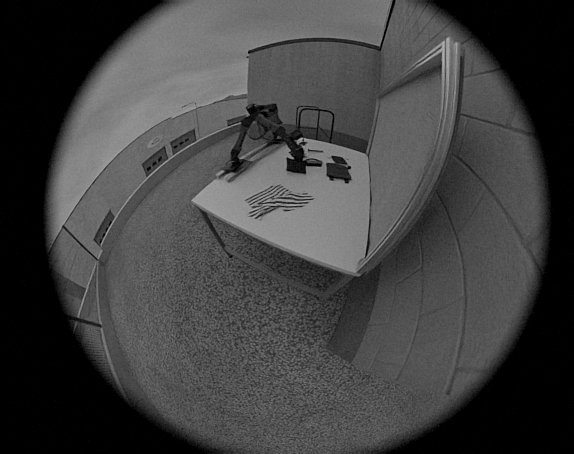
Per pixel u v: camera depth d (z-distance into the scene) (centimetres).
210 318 87.2
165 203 192.8
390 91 46.7
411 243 48.9
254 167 104.5
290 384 44.9
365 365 24.2
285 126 358.8
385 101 64.0
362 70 148.5
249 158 116.9
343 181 95.9
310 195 82.4
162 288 88.6
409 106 26.0
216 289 111.2
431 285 23.6
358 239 62.9
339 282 66.3
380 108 85.1
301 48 136.2
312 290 101.5
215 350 61.4
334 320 99.2
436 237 30.3
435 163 14.5
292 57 169.8
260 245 152.8
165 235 143.5
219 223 169.8
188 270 117.9
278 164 108.2
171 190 223.1
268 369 58.2
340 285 68.8
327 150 137.0
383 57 67.7
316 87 238.0
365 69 141.9
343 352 49.9
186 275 112.9
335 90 228.1
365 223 69.9
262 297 113.5
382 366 16.1
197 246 142.1
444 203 28.1
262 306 107.2
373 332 40.9
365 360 27.5
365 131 280.7
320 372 57.0
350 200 81.9
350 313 84.0
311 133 348.5
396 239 31.6
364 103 224.5
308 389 39.2
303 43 117.8
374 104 213.4
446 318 8.5
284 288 121.7
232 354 63.9
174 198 203.4
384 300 50.8
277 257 144.3
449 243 21.6
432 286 22.8
